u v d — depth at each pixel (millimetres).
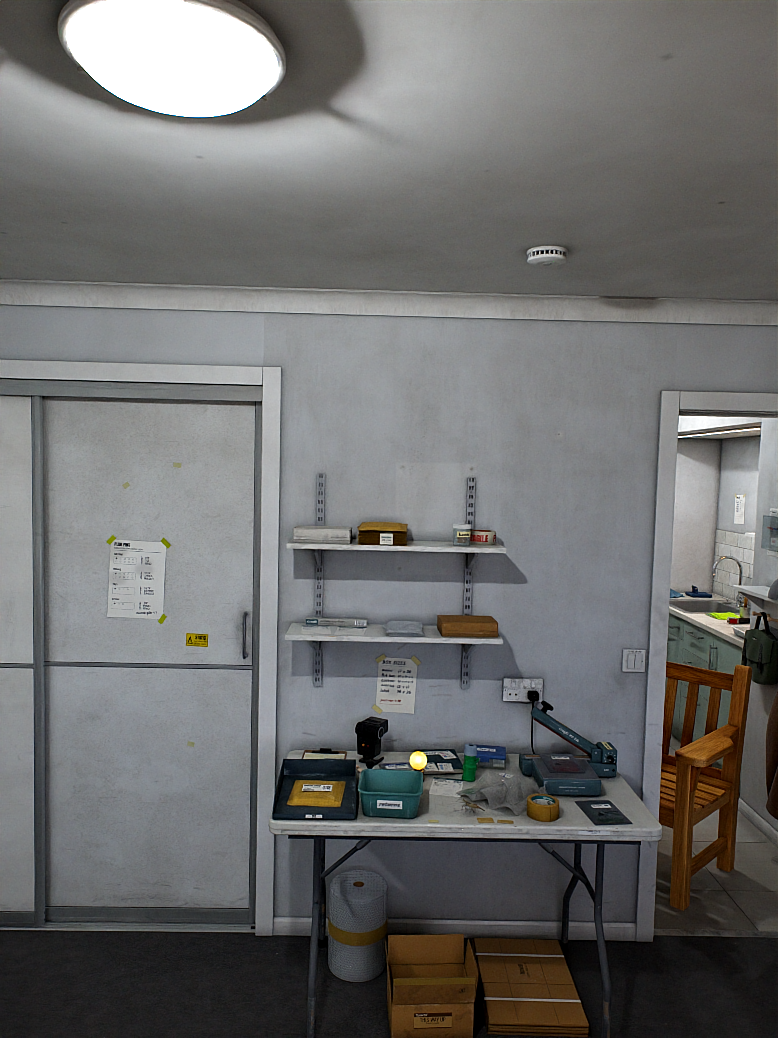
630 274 2495
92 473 2959
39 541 2928
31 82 1331
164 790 3052
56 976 2758
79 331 2861
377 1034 2511
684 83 1281
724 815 3600
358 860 3021
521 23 1120
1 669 2970
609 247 2205
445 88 1314
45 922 3068
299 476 2911
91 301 2843
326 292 2805
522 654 2972
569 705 2989
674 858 3282
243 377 2864
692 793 3251
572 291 2744
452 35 1155
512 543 2940
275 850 3013
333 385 2888
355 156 1606
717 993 2753
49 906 3078
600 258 2319
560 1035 2523
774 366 2907
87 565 2984
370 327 2875
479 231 2085
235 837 3070
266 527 2904
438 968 2657
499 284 2666
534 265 2290
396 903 3035
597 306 2853
